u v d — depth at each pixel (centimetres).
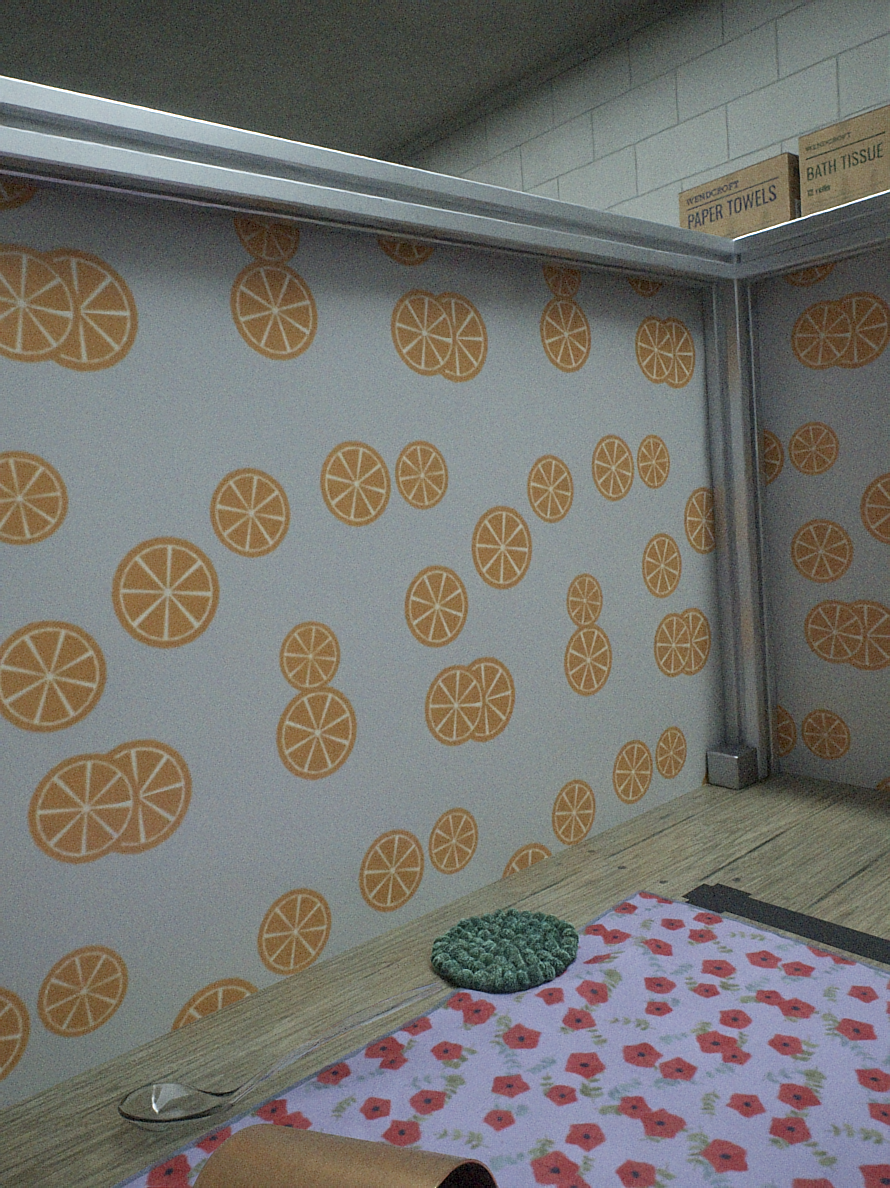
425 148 444.6
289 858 62.4
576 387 80.5
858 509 87.0
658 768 89.5
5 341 49.9
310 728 63.2
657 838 81.5
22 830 51.0
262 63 360.3
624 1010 55.0
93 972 53.8
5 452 50.0
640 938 62.7
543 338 77.6
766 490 94.1
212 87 376.7
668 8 337.2
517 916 67.1
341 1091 49.6
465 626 72.5
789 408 91.0
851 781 91.1
